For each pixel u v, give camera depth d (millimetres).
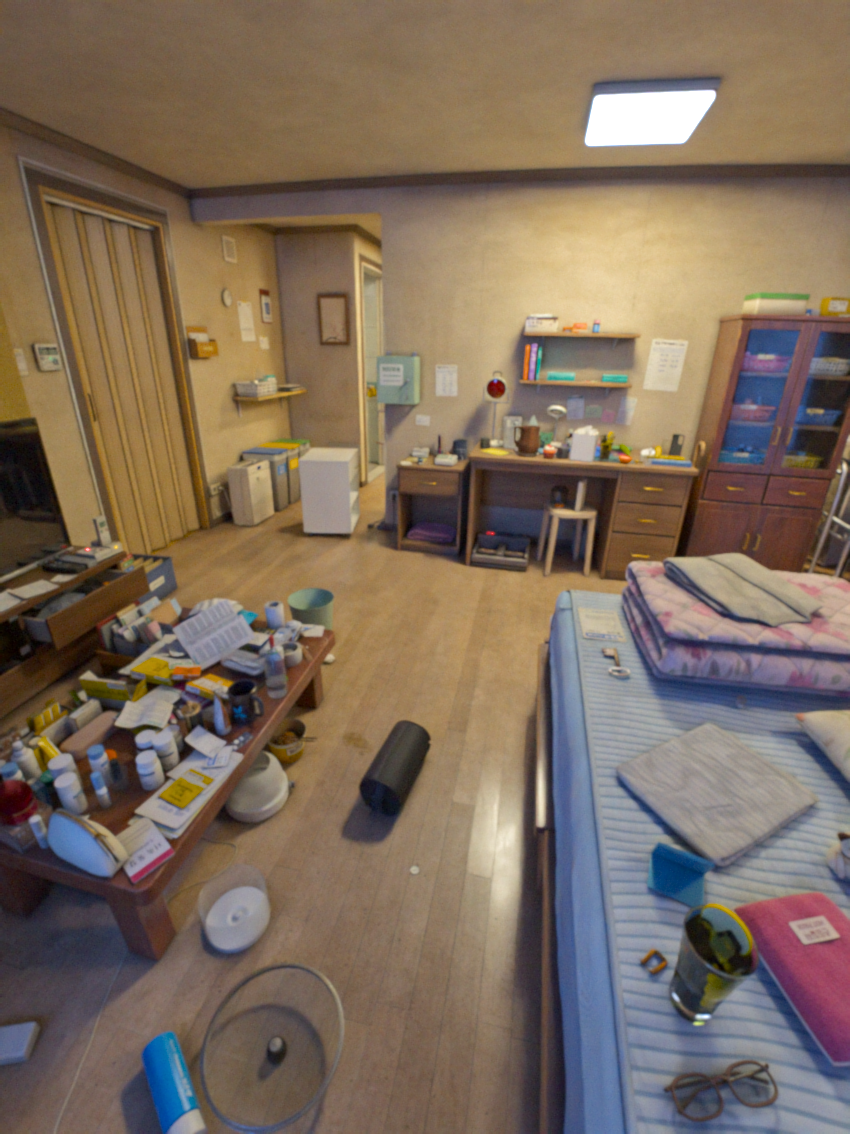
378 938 1193
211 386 3685
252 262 4011
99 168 2543
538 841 1404
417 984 1104
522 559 3186
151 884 984
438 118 2147
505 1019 1044
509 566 3212
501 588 2986
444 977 1118
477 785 1632
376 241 4632
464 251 3016
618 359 3073
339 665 2237
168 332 3259
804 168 2492
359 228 4166
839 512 3221
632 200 2734
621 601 1691
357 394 4687
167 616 2067
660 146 2363
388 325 3284
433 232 3010
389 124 2215
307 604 2428
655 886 777
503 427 3389
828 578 1491
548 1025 825
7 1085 911
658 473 2796
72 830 968
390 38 1572
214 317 3626
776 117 2000
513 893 1302
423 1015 1049
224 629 1684
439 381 3357
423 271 3109
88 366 2744
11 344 2084
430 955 1160
